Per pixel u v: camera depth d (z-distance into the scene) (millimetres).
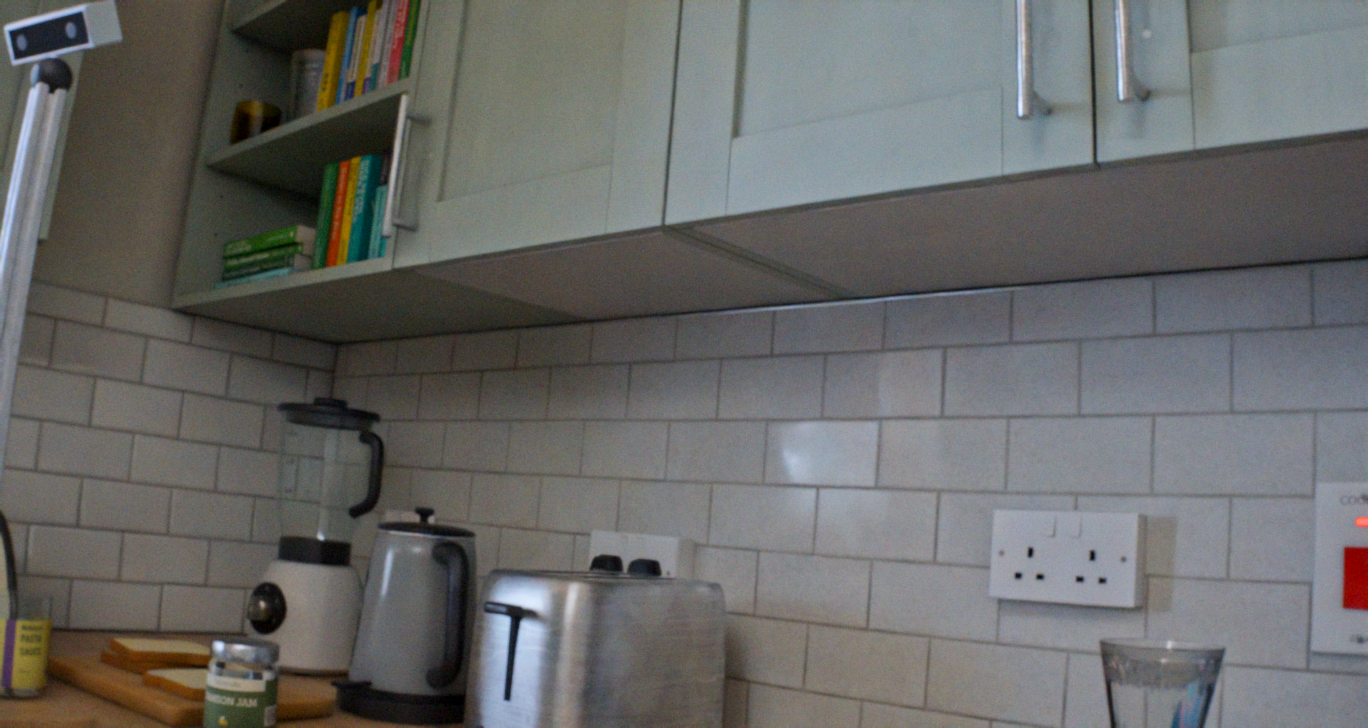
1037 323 1090
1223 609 921
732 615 1274
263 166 1707
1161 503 976
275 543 1824
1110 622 987
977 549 1091
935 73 852
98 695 1102
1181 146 704
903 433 1171
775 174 931
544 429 1536
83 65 1602
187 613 1691
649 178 1027
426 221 1251
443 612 1239
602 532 1385
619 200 1049
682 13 1037
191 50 1745
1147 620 965
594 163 1093
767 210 934
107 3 659
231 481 1767
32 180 656
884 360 1202
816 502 1227
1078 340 1059
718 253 1089
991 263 1037
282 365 1853
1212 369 966
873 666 1143
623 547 1356
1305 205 776
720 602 1140
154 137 1693
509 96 1204
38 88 656
